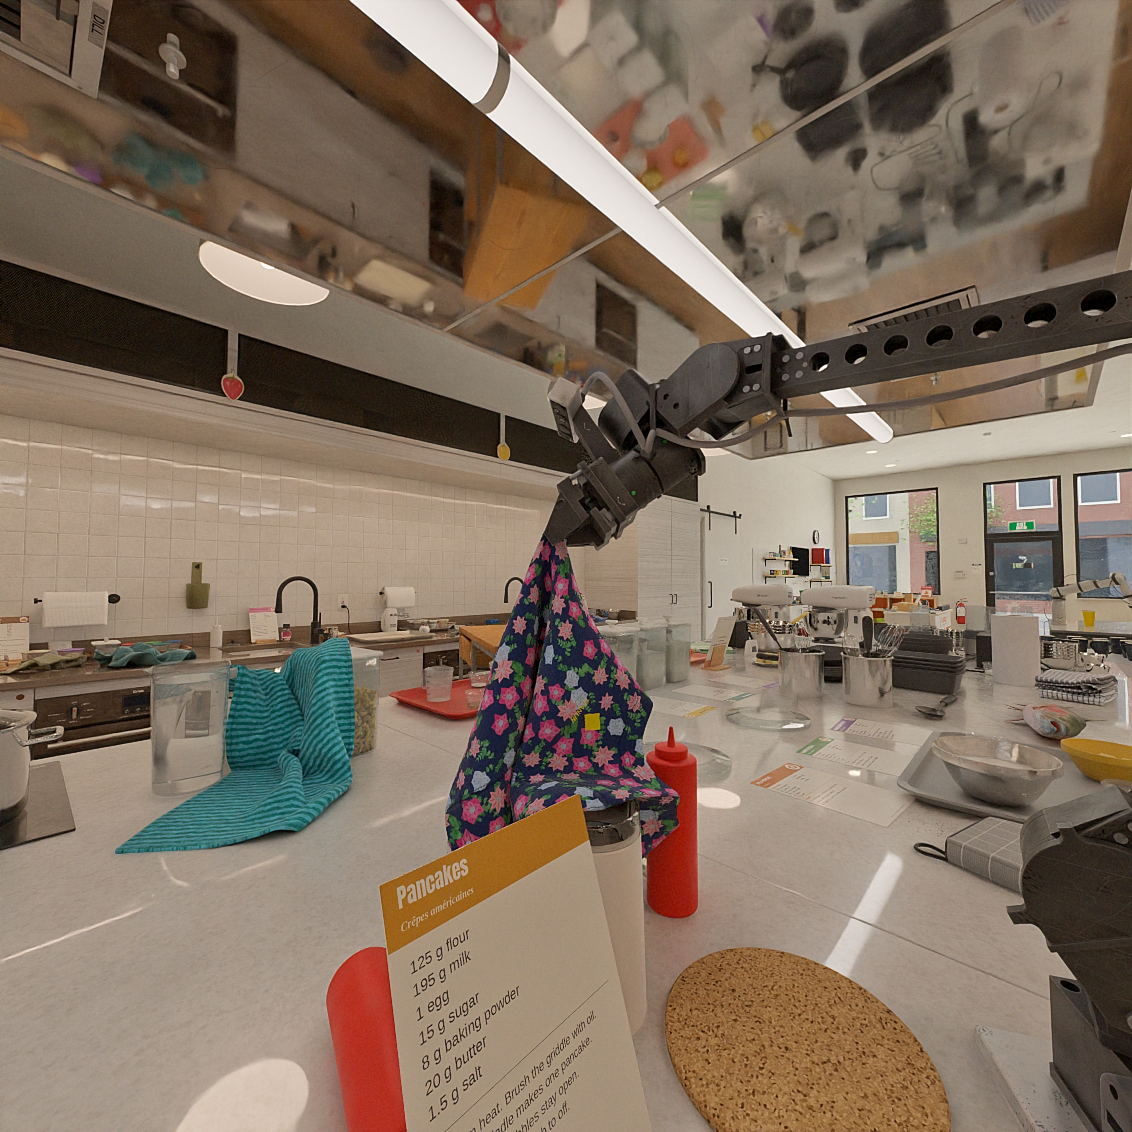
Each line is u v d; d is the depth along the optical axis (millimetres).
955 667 1559
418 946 256
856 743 1107
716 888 589
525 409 4780
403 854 658
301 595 3302
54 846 679
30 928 522
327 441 2811
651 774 482
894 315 1508
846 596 2481
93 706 2095
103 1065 377
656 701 1469
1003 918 541
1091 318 329
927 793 798
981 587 10003
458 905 276
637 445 522
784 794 844
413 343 3938
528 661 493
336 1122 337
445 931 267
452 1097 245
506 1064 267
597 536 529
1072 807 341
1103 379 5837
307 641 3129
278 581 3205
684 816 541
